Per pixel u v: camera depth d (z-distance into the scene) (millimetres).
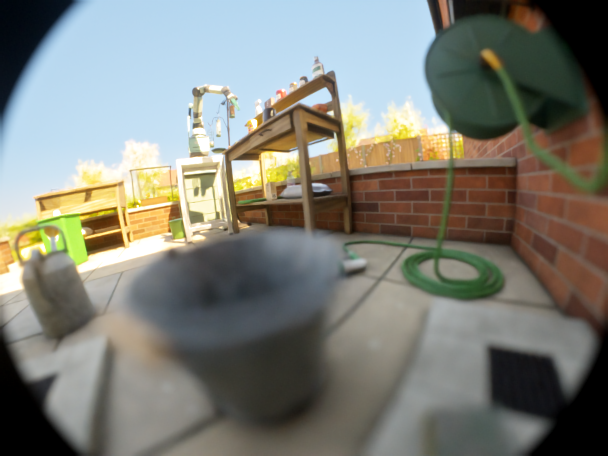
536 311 222
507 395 110
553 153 235
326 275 267
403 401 161
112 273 772
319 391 233
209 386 126
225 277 345
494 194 634
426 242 891
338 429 162
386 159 4929
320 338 177
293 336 133
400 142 4492
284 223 1893
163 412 162
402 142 4449
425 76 359
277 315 107
